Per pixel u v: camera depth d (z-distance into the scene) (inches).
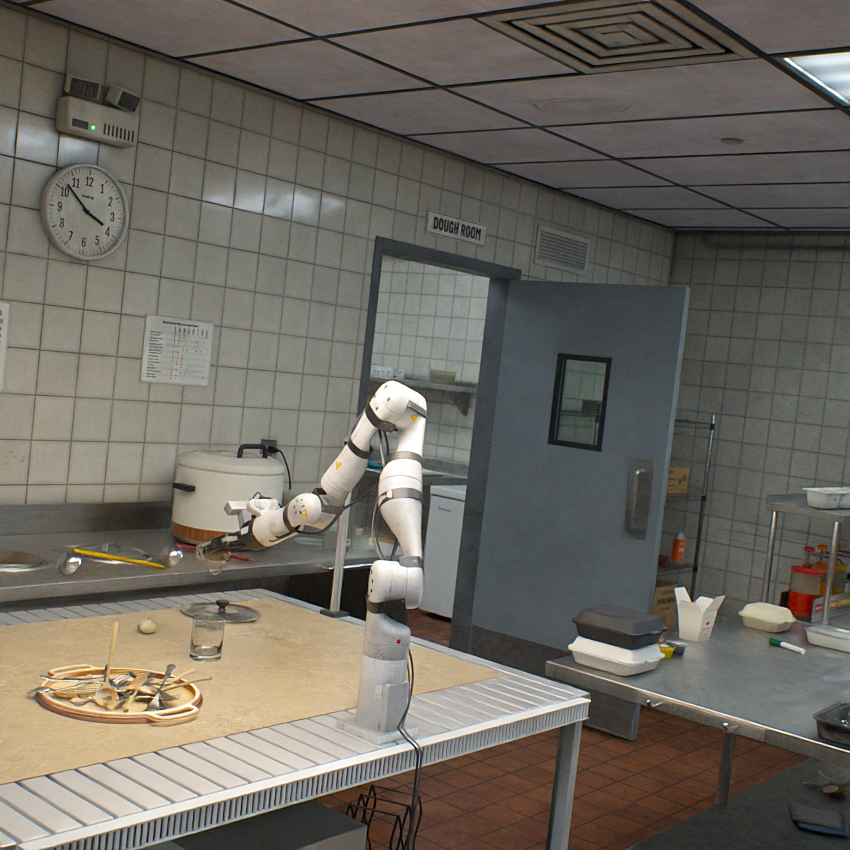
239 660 106.89
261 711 92.50
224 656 107.70
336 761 83.50
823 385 251.28
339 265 190.71
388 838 152.85
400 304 331.61
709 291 269.42
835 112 151.26
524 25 128.10
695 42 127.48
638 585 205.85
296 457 188.25
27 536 149.62
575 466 215.20
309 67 157.89
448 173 209.24
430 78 156.90
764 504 259.07
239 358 176.57
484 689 106.47
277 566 149.05
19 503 150.81
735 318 265.01
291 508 101.62
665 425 203.43
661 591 258.49
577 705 105.46
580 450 214.61
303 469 189.79
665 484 204.27
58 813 69.04
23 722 83.89
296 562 152.09
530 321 222.87
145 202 160.31
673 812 173.81
